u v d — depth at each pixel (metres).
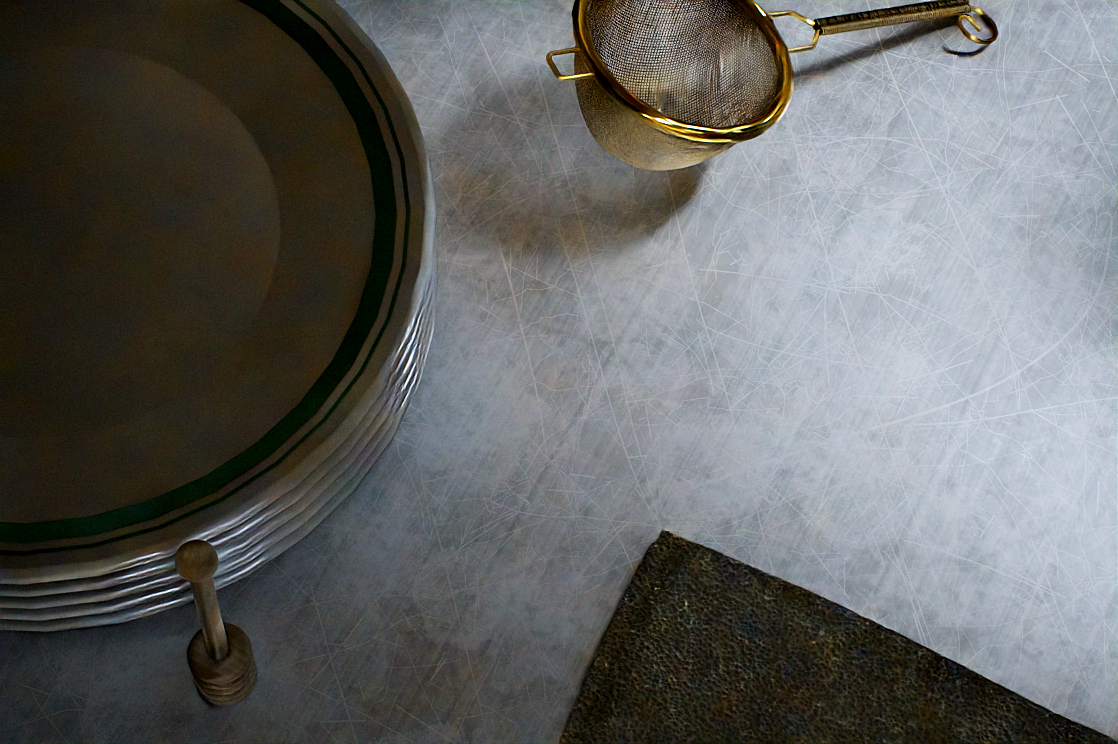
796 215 0.809
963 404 0.777
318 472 0.697
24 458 0.693
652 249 0.799
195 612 0.729
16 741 0.707
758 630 0.727
